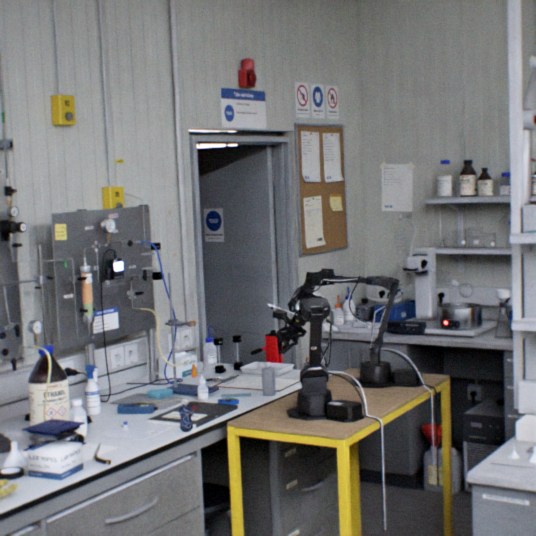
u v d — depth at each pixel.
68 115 3.878
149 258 4.207
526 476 2.928
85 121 4.055
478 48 5.727
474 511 3.018
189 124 4.663
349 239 6.090
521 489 2.900
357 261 6.189
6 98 3.688
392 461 5.520
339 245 5.958
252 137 5.131
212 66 4.814
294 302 4.086
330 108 5.843
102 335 3.962
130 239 4.098
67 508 2.938
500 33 5.648
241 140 5.044
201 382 3.860
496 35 5.662
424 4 5.875
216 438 3.534
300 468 4.050
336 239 5.923
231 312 5.754
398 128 6.053
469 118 5.803
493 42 5.675
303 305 3.416
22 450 3.258
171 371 4.347
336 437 3.280
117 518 3.043
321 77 5.748
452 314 5.320
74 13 3.988
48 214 3.886
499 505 2.972
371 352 3.989
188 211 4.670
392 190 6.120
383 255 6.203
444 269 5.992
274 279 5.548
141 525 3.179
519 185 3.386
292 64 5.463
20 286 3.766
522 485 2.895
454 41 5.800
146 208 4.184
